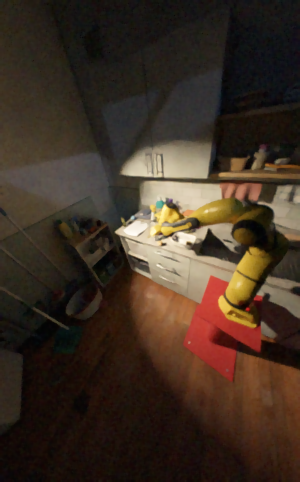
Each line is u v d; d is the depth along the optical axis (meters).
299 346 1.103
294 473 0.790
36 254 1.348
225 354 1.218
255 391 1.042
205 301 0.901
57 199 1.398
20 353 1.420
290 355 1.171
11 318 1.290
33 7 0.973
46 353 1.399
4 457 0.950
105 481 0.840
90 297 1.699
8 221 1.117
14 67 0.961
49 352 1.402
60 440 0.976
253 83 0.777
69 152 1.395
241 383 1.082
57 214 1.431
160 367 1.212
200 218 0.600
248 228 0.434
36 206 1.258
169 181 1.413
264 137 0.881
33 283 1.384
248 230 0.436
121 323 1.535
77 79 1.286
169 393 1.087
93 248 1.910
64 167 1.386
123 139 1.088
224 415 0.974
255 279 0.556
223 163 0.921
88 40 1.055
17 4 0.911
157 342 1.357
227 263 0.986
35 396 1.165
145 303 1.681
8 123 0.997
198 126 0.790
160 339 1.374
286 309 0.918
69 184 1.467
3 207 1.074
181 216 0.783
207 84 0.672
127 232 1.429
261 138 0.891
